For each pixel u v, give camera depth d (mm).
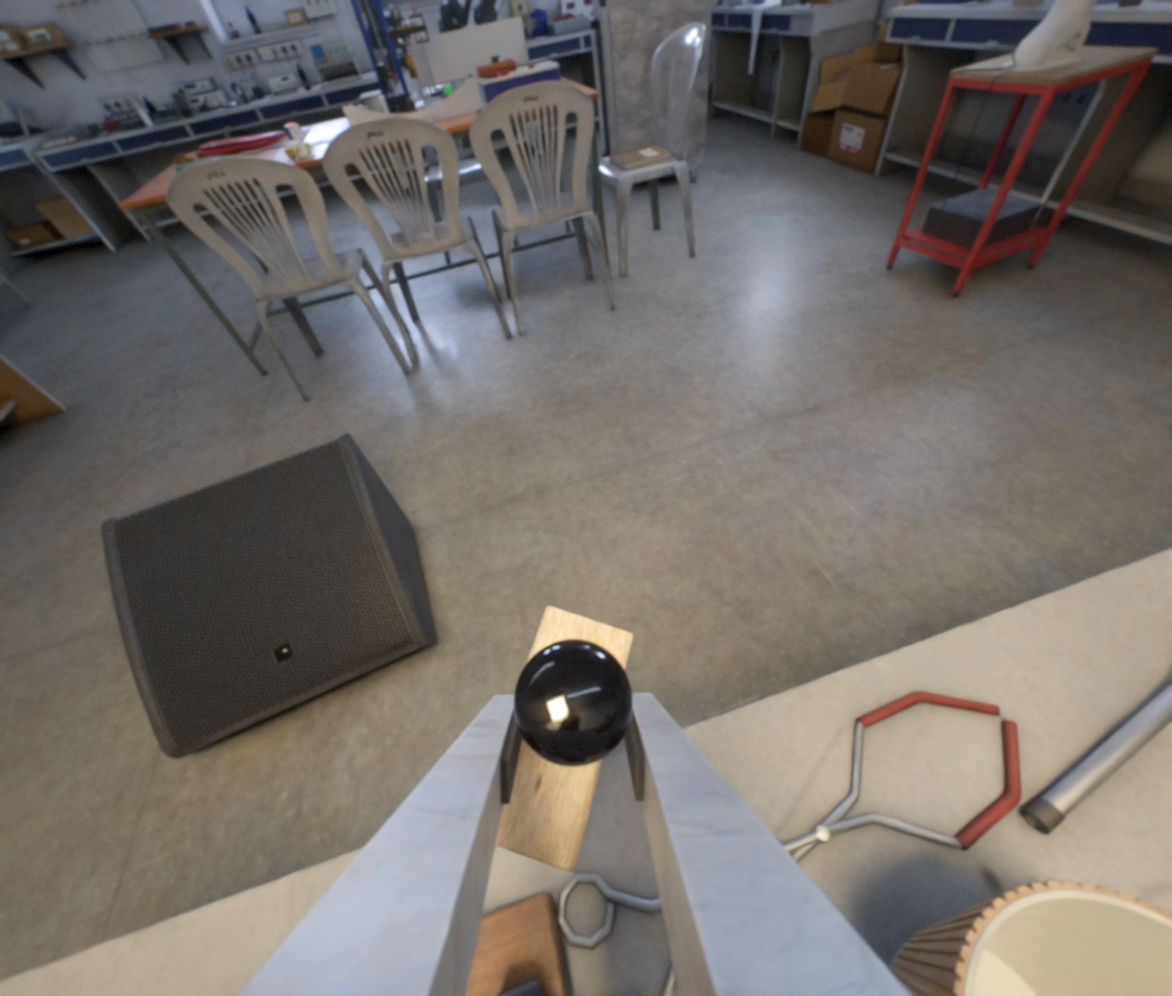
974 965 143
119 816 1067
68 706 1269
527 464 1651
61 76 3830
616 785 284
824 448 1510
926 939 186
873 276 2168
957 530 1253
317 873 276
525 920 237
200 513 1124
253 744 1133
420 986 56
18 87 3807
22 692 1318
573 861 146
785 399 1691
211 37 3909
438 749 1068
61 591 1554
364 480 1179
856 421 1570
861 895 238
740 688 1066
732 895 69
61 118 3985
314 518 1135
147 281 3563
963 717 283
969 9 2183
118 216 4430
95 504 1838
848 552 1254
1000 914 149
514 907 241
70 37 3708
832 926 64
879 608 1143
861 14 3056
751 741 290
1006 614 319
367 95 1957
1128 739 254
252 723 1087
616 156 2377
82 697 1282
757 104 4461
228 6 4003
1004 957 212
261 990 55
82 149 3754
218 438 2025
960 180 2743
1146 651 293
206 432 2069
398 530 1315
